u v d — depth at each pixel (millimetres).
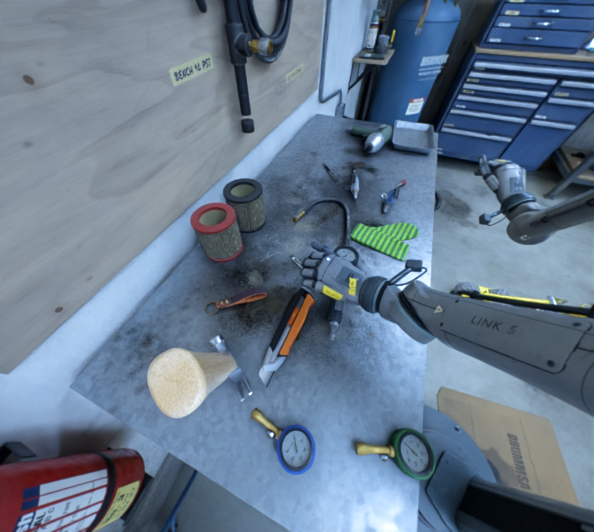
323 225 642
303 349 432
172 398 111
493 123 2048
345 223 647
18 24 229
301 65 833
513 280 1600
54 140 281
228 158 612
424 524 849
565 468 993
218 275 537
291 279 530
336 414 369
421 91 1924
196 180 528
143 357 424
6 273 279
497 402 1148
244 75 504
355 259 505
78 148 306
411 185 762
